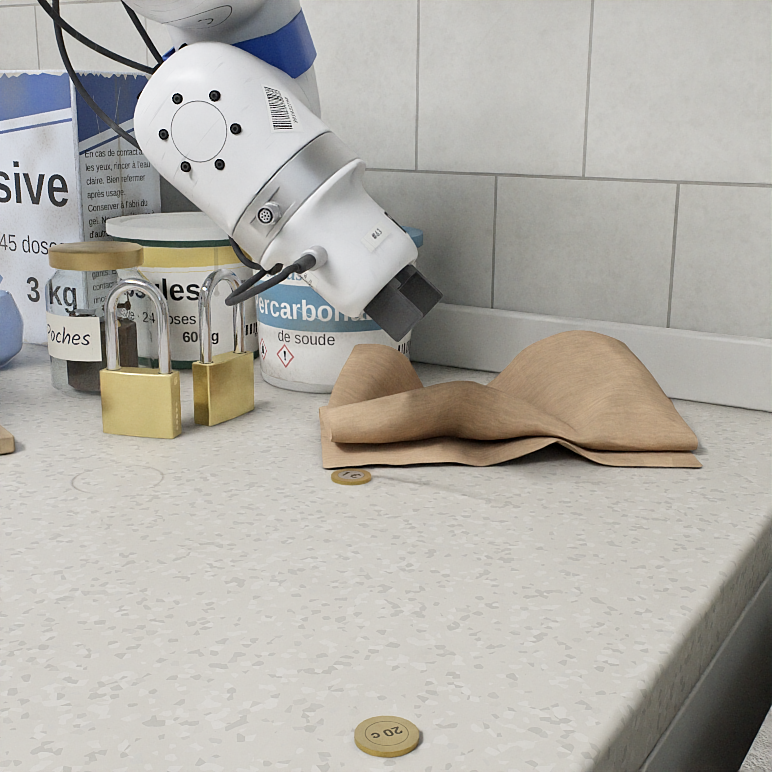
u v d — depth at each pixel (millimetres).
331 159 549
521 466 656
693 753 492
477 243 913
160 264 862
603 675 416
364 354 733
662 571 509
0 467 647
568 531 556
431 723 383
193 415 758
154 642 438
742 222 798
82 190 910
